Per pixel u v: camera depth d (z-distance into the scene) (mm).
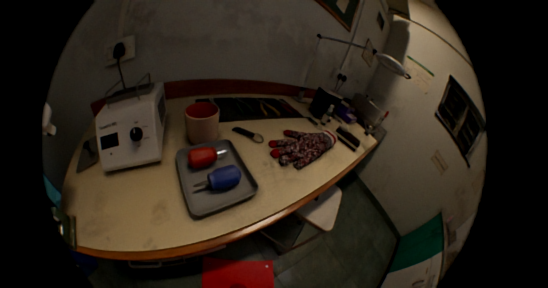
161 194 174
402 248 579
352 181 1593
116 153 144
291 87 692
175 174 213
